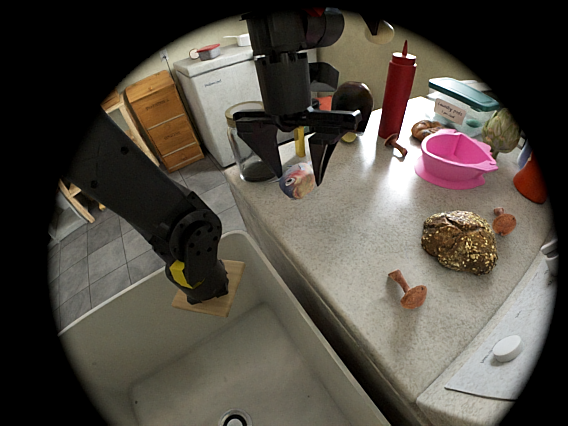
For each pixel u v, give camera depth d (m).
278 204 0.403
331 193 0.410
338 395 0.422
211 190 1.865
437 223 0.320
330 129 0.232
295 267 0.366
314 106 0.253
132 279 1.423
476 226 0.295
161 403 0.535
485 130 0.409
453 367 0.233
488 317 0.267
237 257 0.485
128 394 0.540
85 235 1.705
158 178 0.162
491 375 0.174
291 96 0.219
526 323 0.196
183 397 0.544
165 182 0.169
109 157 0.126
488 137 0.405
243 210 0.508
